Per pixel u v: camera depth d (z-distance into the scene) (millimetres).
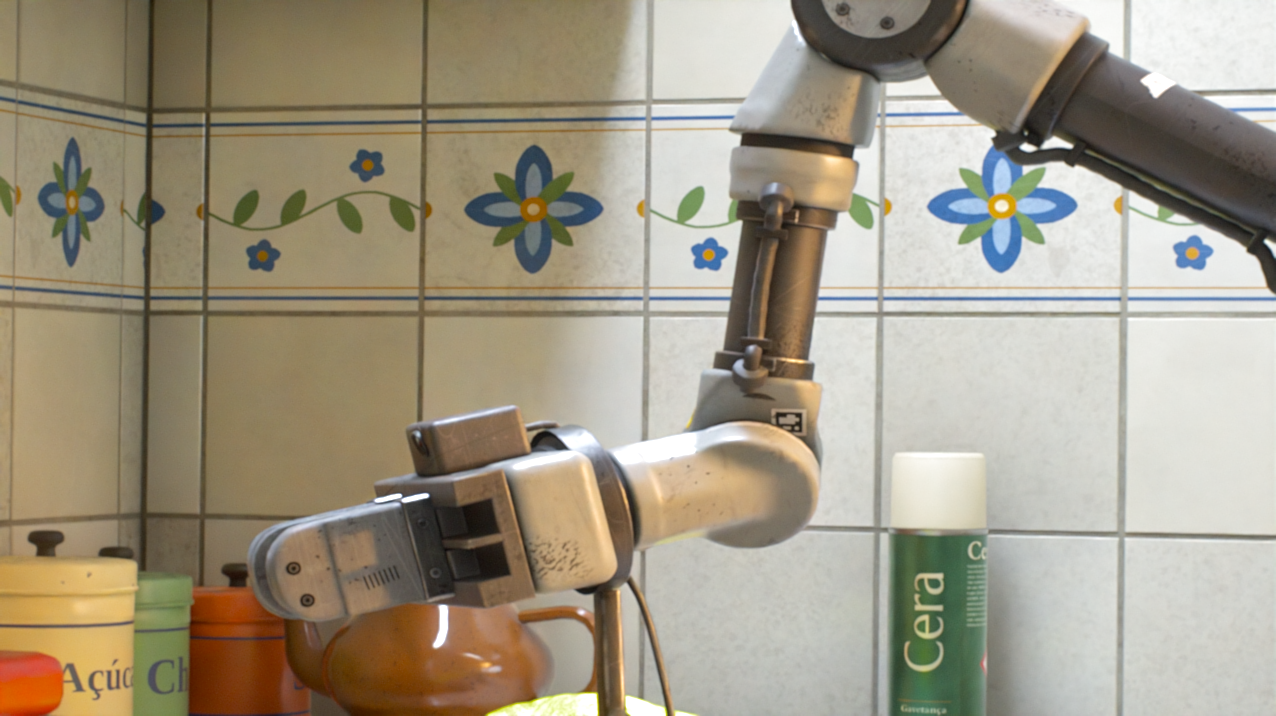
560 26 2216
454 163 2236
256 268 2275
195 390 2286
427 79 2242
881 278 2154
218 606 2136
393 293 2247
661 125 2196
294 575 1217
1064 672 2117
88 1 2212
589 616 2034
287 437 2267
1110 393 2111
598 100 2209
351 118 2257
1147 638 2102
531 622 2052
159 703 2058
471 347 2231
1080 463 2116
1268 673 2081
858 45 1264
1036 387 2124
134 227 2280
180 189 2292
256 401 2274
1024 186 2128
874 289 2154
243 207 2278
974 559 2058
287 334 2268
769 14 2176
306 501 2262
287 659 2114
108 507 2248
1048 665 2120
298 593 1217
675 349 2192
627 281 2201
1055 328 2121
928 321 2144
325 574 1221
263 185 2274
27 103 2135
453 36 2237
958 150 2140
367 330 2251
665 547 2191
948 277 2141
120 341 2264
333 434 2257
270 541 1242
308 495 2262
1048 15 1263
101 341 2236
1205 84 2096
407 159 2246
